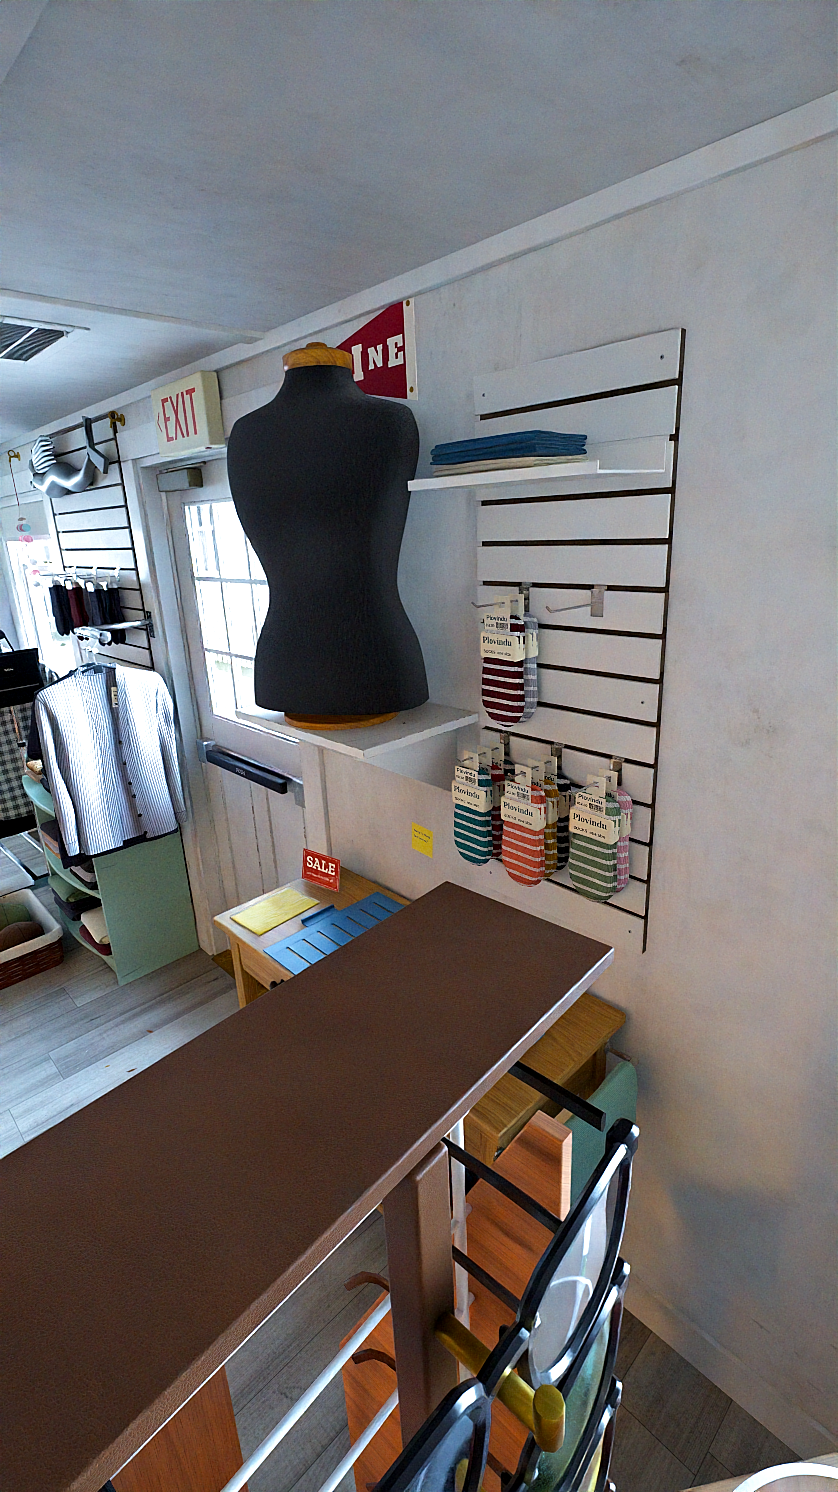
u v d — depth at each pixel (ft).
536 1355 0.540
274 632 4.660
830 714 3.249
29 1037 8.407
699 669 3.658
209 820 9.322
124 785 8.317
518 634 4.086
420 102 2.598
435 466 4.650
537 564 4.166
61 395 7.604
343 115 2.657
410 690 4.628
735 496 3.321
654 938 4.283
